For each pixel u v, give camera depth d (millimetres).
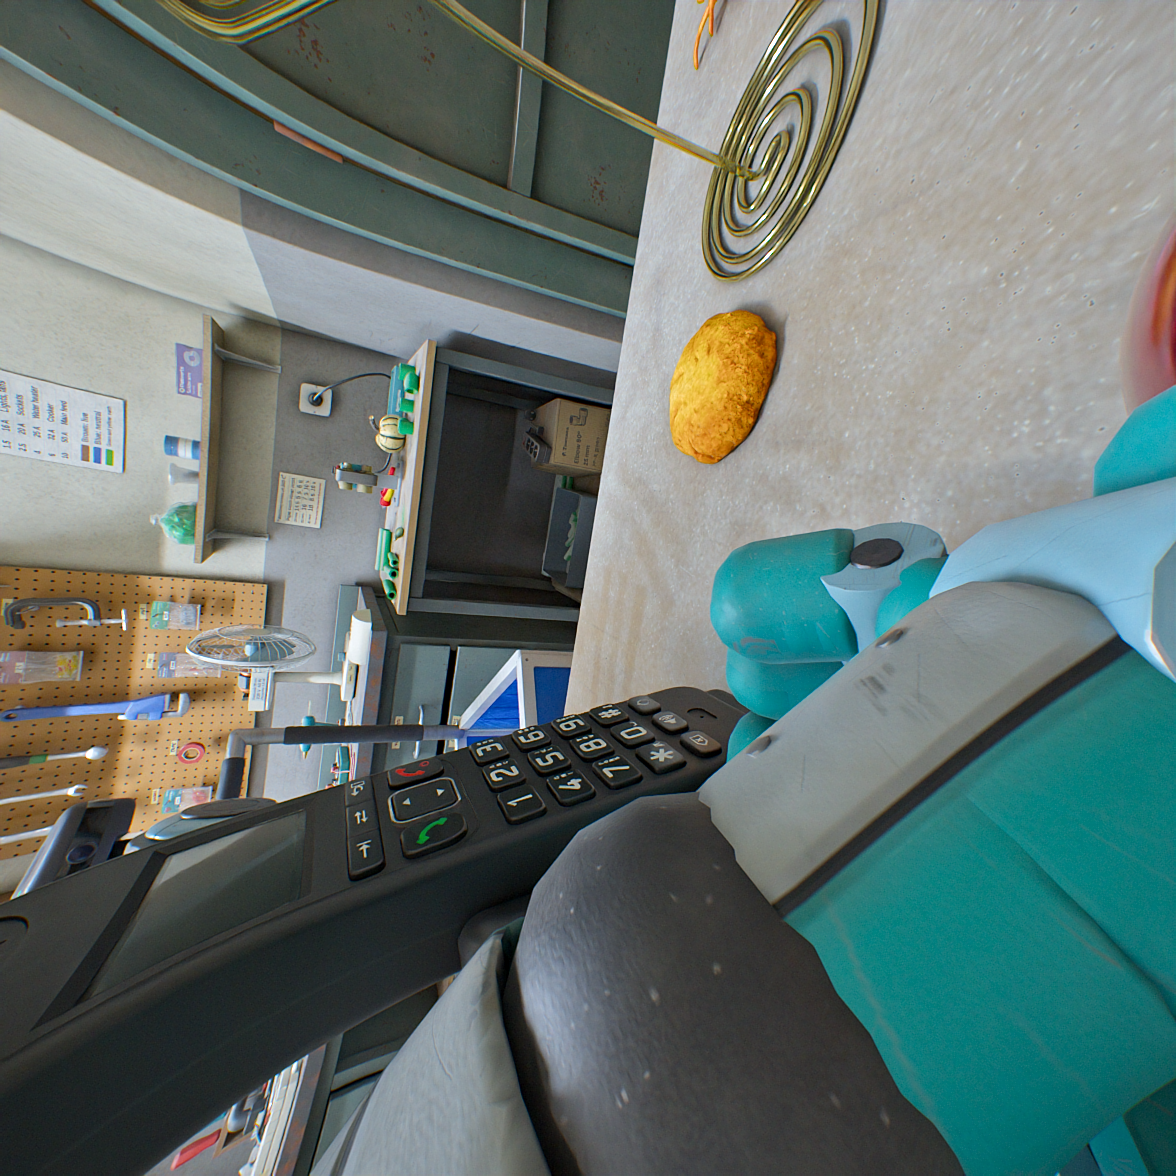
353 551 2087
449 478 2164
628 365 327
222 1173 2337
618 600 313
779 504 210
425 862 122
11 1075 103
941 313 163
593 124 1258
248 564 1975
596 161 1273
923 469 162
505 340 1558
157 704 1882
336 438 2004
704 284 266
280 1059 115
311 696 2123
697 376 234
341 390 1985
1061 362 138
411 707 1643
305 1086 1718
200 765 2013
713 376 226
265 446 1933
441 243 1204
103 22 1027
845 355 190
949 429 157
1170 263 78
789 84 231
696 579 251
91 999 108
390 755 1645
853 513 181
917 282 170
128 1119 108
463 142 1178
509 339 1541
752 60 254
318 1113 1784
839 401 190
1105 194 139
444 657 1652
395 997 121
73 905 130
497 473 2225
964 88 171
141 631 1885
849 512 182
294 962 113
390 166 1113
